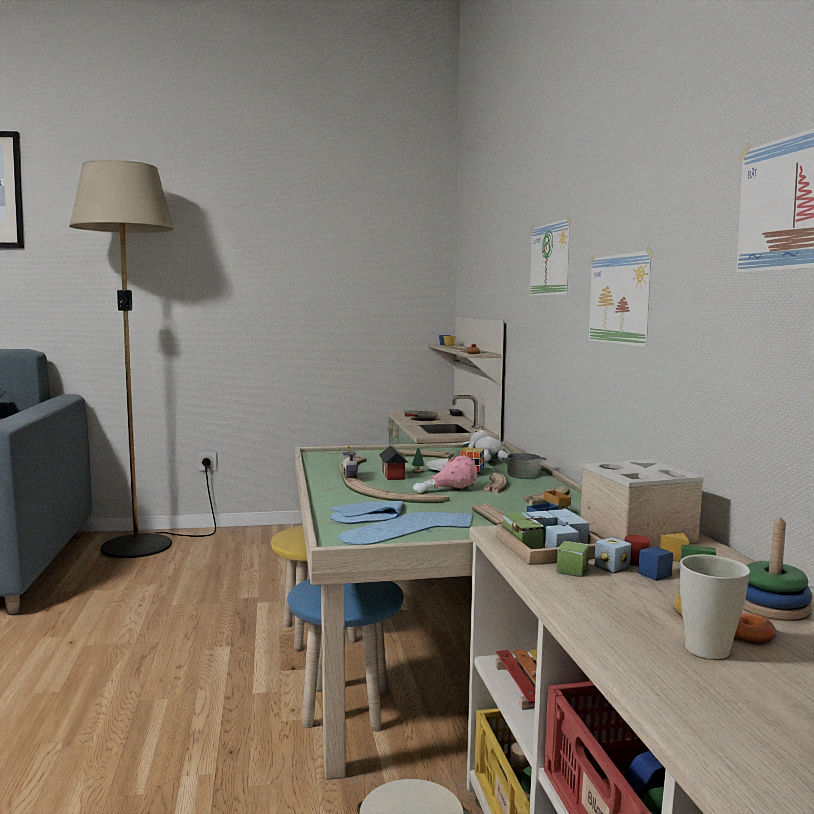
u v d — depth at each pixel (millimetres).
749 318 1211
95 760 1504
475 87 2825
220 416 3089
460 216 3095
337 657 1425
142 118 2865
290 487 3189
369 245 3103
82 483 2831
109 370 2979
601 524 1299
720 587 818
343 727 1449
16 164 2786
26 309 2886
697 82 1340
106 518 3050
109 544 2844
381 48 2996
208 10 2852
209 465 3099
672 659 846
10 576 2143
